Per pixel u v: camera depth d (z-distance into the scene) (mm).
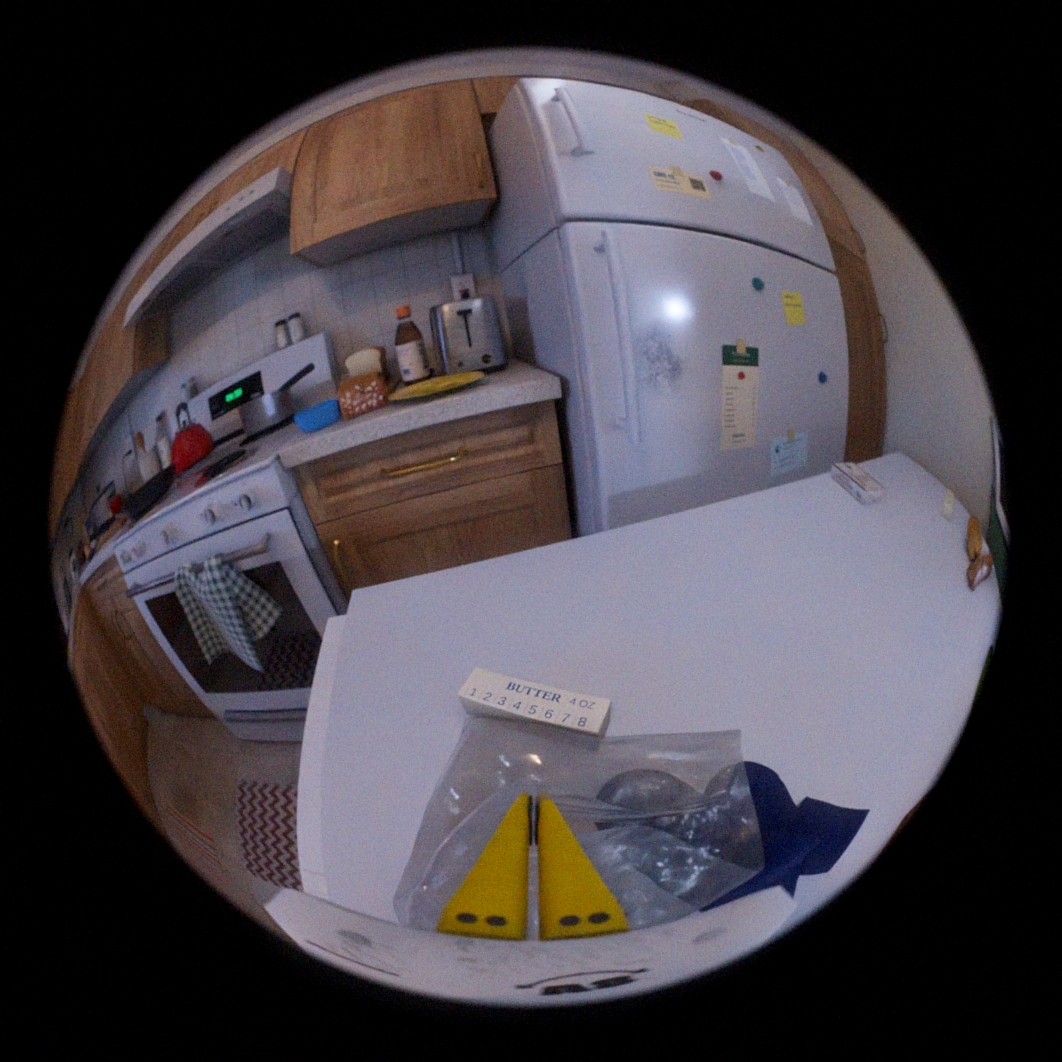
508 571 512
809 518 494
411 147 570
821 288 559
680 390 632
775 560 434
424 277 1053
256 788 821
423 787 264
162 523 586
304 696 894
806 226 467
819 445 761
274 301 942
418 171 631
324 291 986
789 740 233
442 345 821
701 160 391
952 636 187
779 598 378
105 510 716
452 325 798
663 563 475
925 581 298
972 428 327
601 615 417
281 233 801
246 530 655
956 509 373
